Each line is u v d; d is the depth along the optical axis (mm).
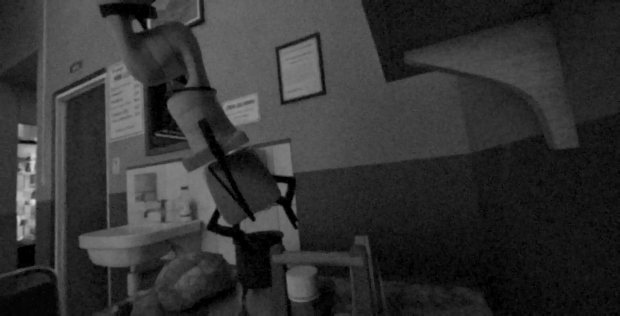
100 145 2030
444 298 477
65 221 2188
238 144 319
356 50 1061
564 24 299
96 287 1947
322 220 1085
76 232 2119
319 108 1120
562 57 311
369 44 1038
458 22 329
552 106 315
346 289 555
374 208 993
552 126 314
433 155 914
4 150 2958
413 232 928
